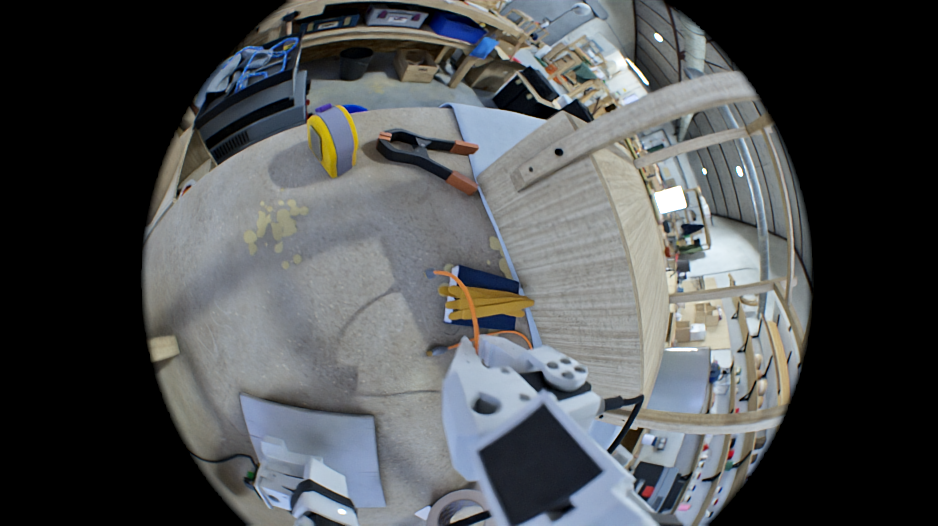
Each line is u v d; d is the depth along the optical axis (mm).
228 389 86
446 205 277
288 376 145
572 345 291
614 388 248
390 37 615
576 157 171
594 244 208
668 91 64
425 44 1097
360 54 782
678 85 52
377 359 207
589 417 67
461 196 292
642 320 207
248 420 89
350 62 718
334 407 168
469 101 1549
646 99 85
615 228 181
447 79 1439
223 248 106
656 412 194
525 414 50
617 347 227
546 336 329
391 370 213
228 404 78
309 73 682
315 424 143
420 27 670
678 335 2130
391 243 231
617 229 179
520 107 1574
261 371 125
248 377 111
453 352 259
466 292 155
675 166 6727
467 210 295
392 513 157
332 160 161
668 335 2431
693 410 297
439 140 256
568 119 162
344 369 184
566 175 198
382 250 225
